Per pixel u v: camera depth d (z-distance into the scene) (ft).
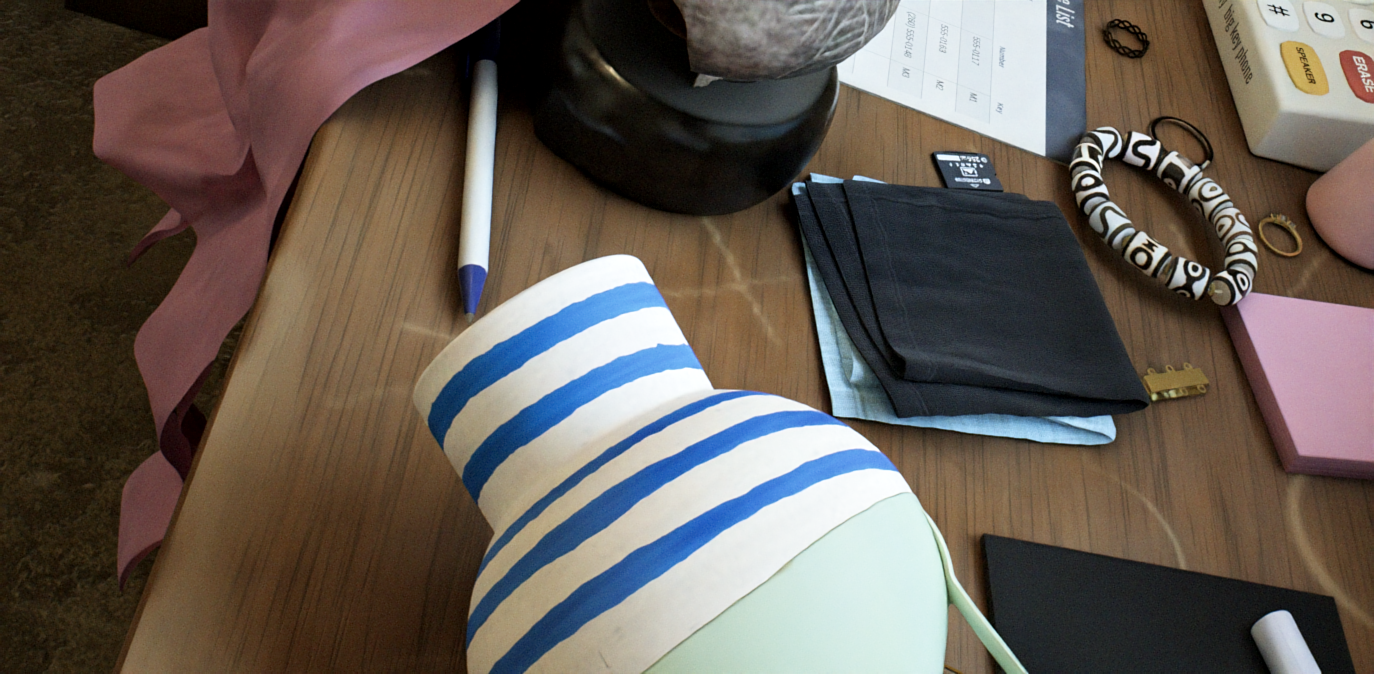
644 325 1.521
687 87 2.054
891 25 2.539
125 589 4.086
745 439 1.419
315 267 1.846
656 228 2.076
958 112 2.453
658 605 1.324
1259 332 2.314
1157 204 2.484
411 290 1.873
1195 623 1.942
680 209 2.089
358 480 1.686
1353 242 2.535
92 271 4.662
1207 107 2.709
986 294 2.167
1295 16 2.777
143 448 4.356
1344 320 2.402
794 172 2.133
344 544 1.633
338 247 1.876
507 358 1.470
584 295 1.503
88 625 3.994
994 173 2.382
